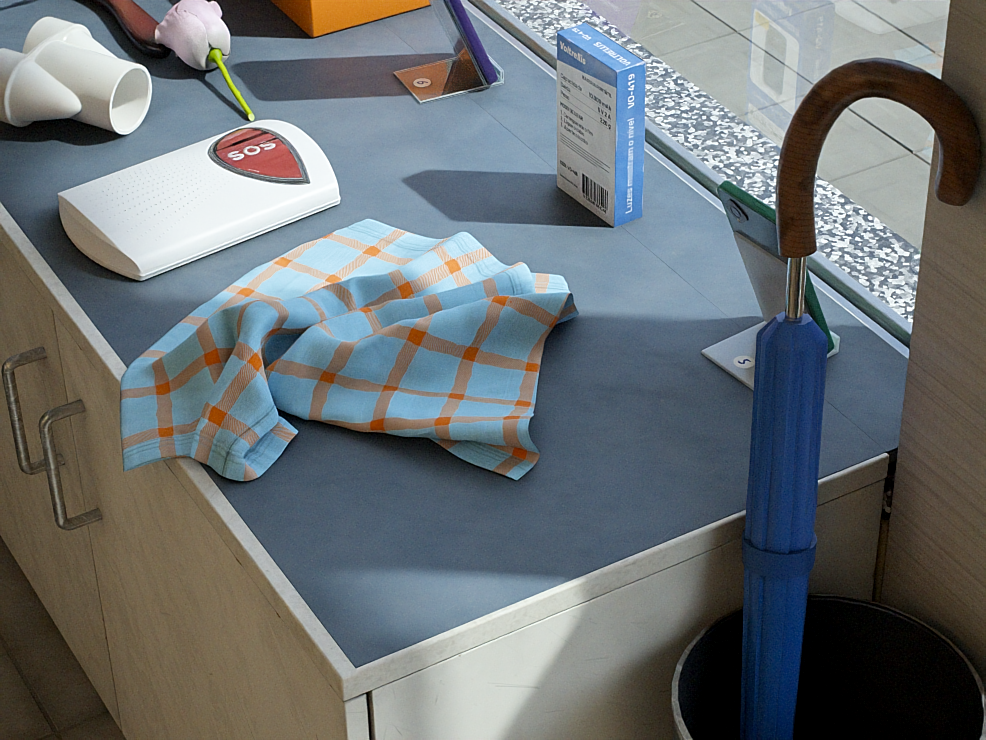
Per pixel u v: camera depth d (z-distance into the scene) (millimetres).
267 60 1979
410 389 1569
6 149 1861
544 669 1438
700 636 1479
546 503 1474
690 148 1902
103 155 1850
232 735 1632
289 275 1693
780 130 2962
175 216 1717
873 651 1526
